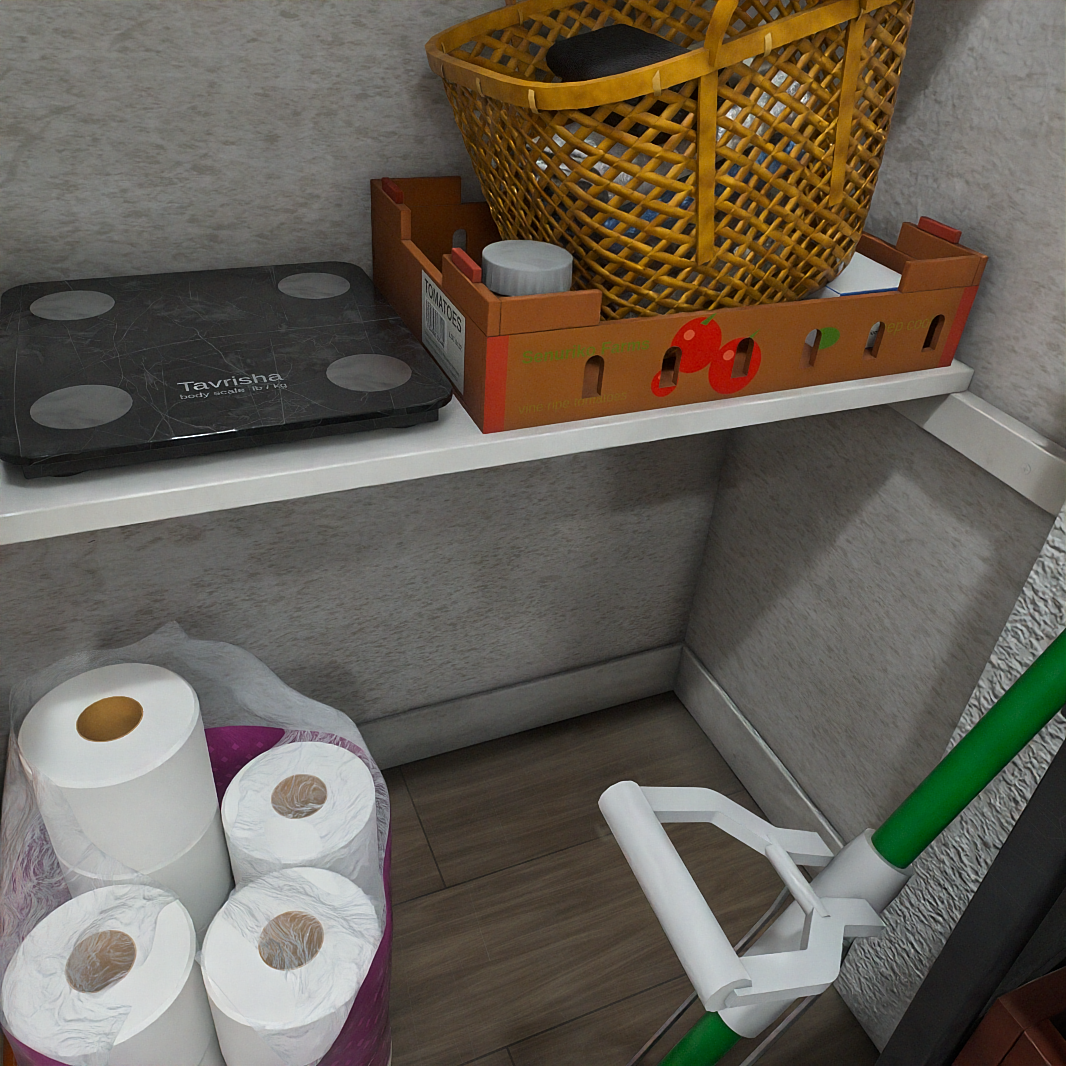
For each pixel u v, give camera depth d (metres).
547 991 0.922
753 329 0.628
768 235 0.623
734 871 1.051
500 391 0.574
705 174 0.563
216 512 0.853
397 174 0.747
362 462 0.551
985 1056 0.407
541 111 0.529
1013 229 0.678
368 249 0.772
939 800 0.452
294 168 0.713
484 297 0.542
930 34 0.714
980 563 0.760
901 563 0.843
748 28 0.740
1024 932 0.368
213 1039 0.680
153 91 0.648
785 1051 0.891
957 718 0.814
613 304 0.669
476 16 0.670
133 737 0.636
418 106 0.724
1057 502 0.663
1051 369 0.669
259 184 0.709
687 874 0.407
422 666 1.072
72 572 0.829
